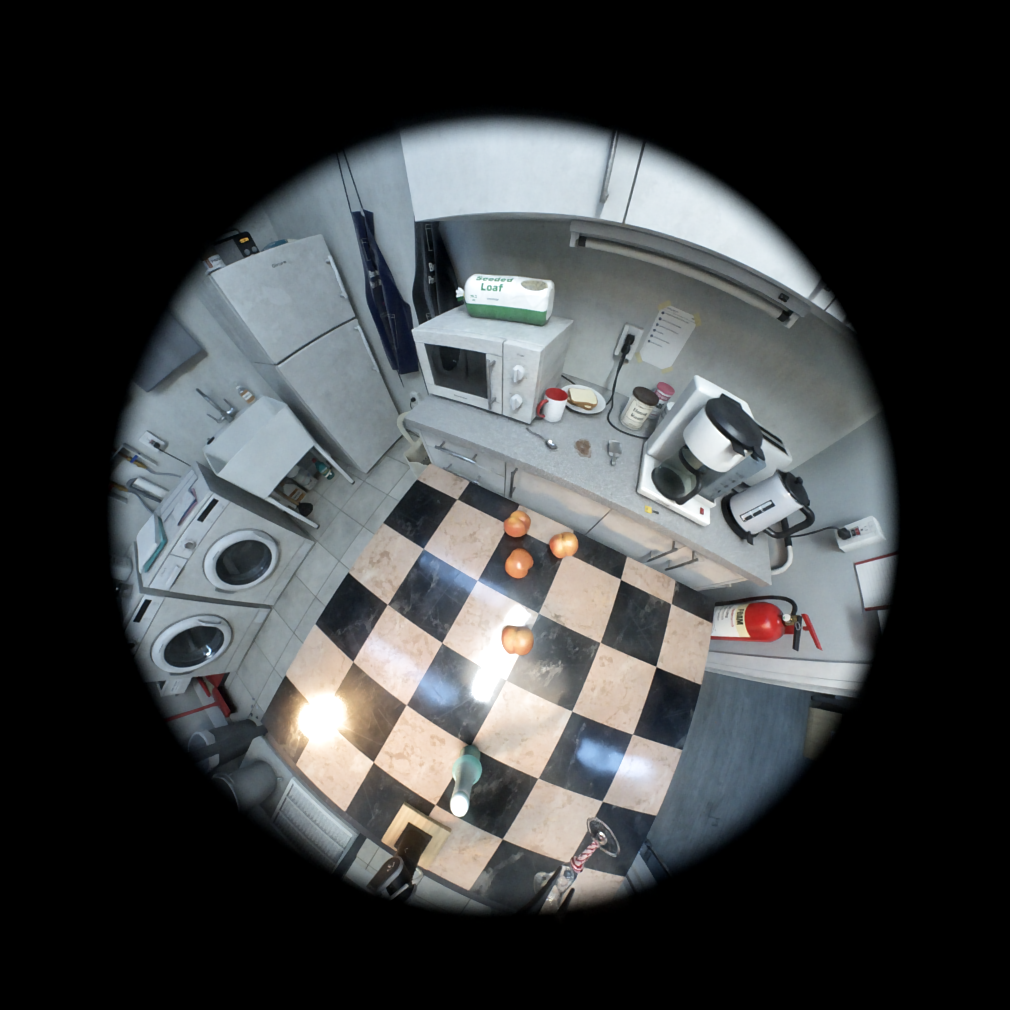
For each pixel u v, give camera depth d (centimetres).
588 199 22.4
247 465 83.4
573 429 70.7
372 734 42.8
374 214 49.3
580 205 23.8
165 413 56.4
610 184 19.0
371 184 38.9
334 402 113.9
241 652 96.9
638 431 72.1
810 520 35.1
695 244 21.3
